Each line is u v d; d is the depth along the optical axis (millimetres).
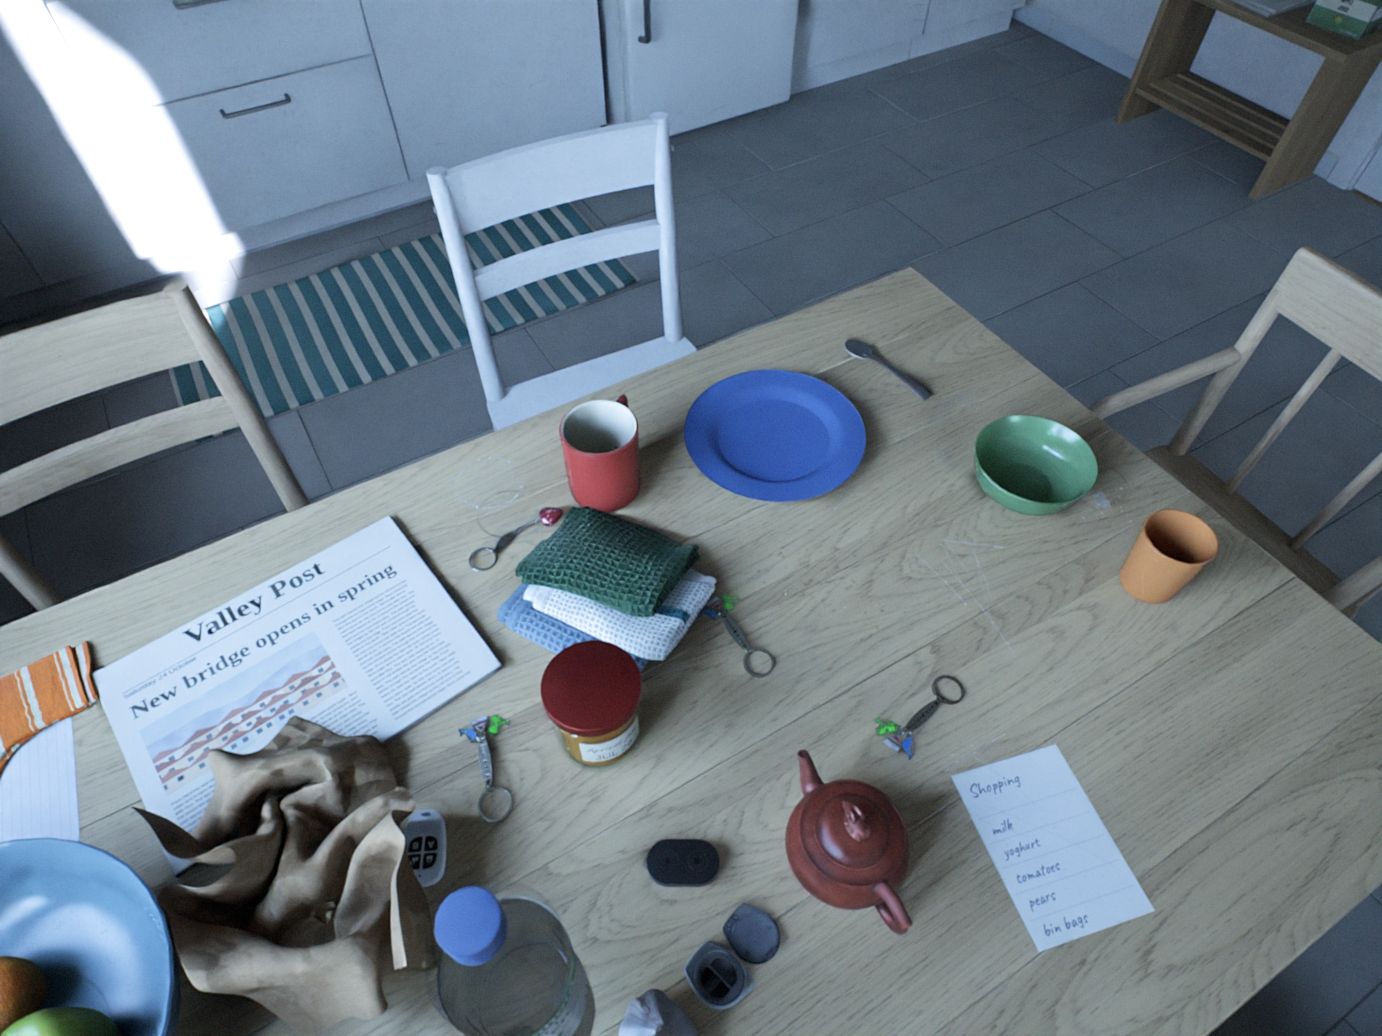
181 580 892
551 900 699
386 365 2178
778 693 812
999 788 756
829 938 681
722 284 2392
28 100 1946
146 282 2392
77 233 2178
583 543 863
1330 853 721
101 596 880
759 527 934
